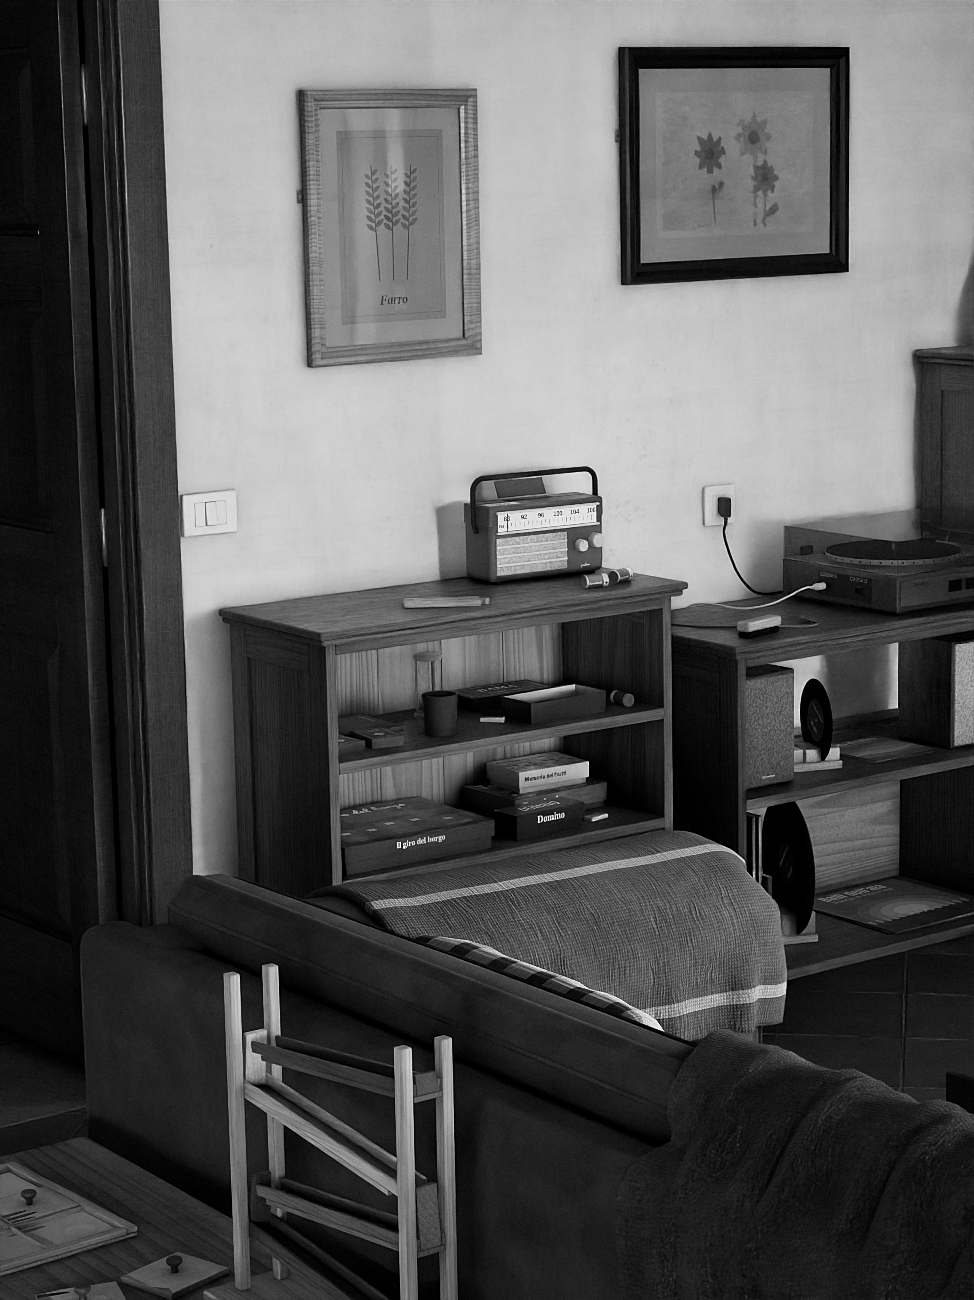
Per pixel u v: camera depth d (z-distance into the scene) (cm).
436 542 568.9
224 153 528.5
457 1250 302.9
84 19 518.5
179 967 348.7
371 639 517.6
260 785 539.7
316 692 518.1
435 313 560.4
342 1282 291.3
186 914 359.3
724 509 608.3
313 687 518.7
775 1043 568.1
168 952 353.8
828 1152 265.1
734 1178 267.1
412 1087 271.3
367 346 550.9
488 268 567.4
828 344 623.9
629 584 557.4
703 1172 270.0
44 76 523.0
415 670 556.6
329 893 379.7
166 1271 308.4
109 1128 365.9
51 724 553.2
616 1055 293.2
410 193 553.1
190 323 529.1
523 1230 292.4
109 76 513.6
